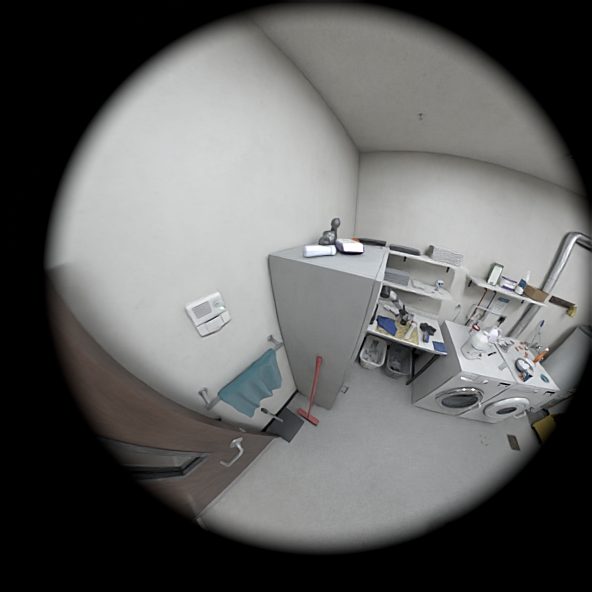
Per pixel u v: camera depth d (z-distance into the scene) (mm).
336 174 853
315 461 565
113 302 98
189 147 160
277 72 177
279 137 371
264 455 559
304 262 434
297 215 641
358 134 795
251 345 563
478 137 309
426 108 322
